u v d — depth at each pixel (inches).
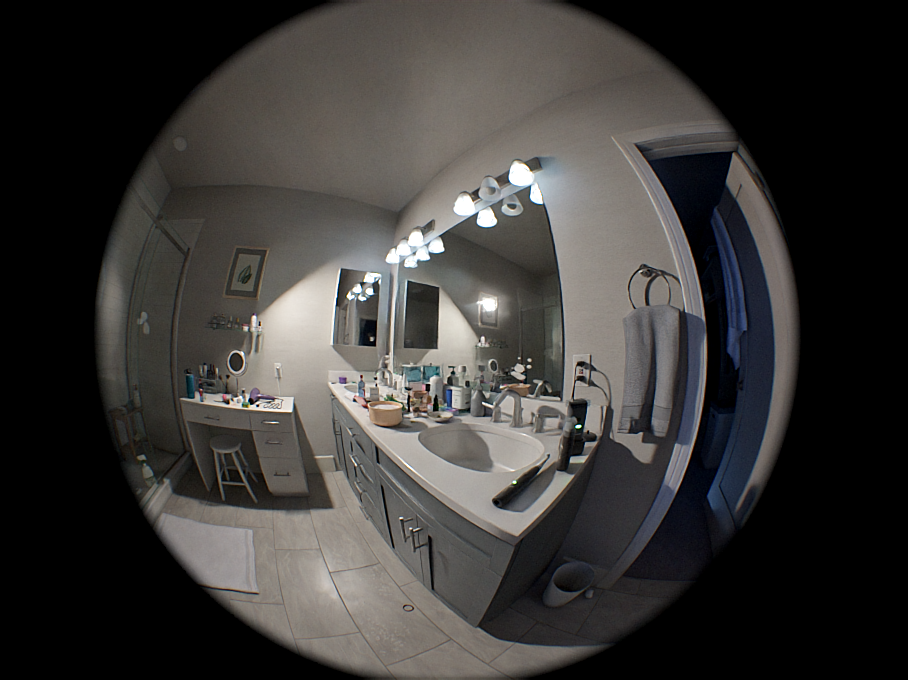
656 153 11.52
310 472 53.78
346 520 35.49
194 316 30.96
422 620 8.46
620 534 12.34
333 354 66.49
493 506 11.37
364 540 29.53
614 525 14.11
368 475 32.29
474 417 35.67
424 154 50.53
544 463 16.14
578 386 25.87
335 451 62.21
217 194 29.62
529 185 32.92
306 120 25.34
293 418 47.44
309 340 61.32
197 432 22.15
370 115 31.32
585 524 18.16
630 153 14.49
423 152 49.58
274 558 11.88
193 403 20.96
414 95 26.49
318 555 19.38
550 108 24.26
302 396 57.88
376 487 28.38
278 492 34.35
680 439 11.04
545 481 13.71
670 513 14.29
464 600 9.83
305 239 59.78
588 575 10.09
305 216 58.79
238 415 31.14
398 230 80.76
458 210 43.93
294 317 58.15
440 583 13.72
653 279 17.13
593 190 22.71
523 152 33.06
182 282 25.44
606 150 18.29
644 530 9.20
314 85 14.41
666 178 27.67
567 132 23.32
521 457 25.50
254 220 44.99
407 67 16.78
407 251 66.49
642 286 18.63
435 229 58.15
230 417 29.26
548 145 27.74
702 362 10.52
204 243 30.93
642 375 16.53
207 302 35.02
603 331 23.54
